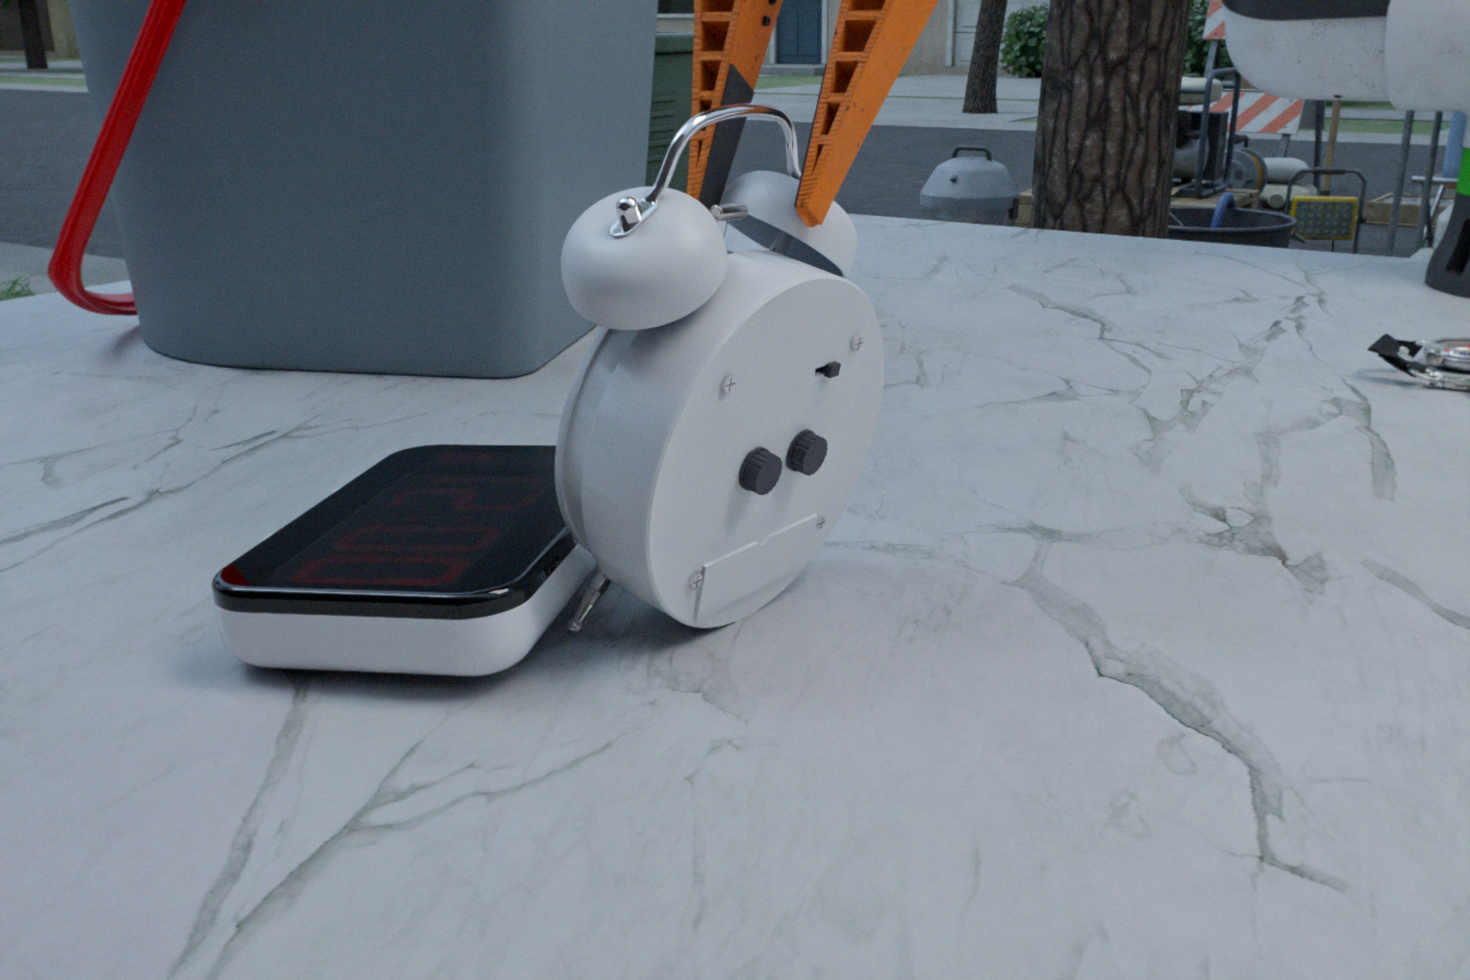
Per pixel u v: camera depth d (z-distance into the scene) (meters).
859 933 0.300
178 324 0.795
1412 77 0.954
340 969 0.290
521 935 0.300
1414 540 0.520
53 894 0.316
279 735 0.385
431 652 0.397
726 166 0.440
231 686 0.413
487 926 0.303
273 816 0.346
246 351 0.782
